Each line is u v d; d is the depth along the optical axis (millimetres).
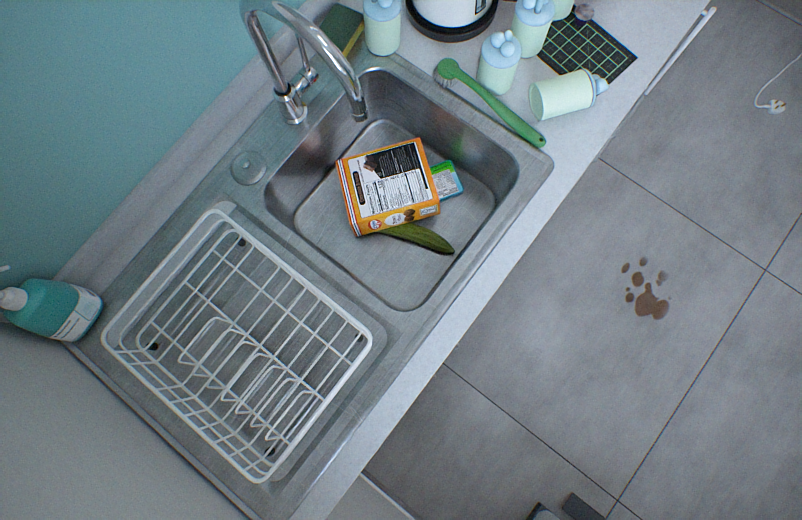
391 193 1015
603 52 971
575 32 983
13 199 696
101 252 896
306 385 839
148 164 877
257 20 707
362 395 848
